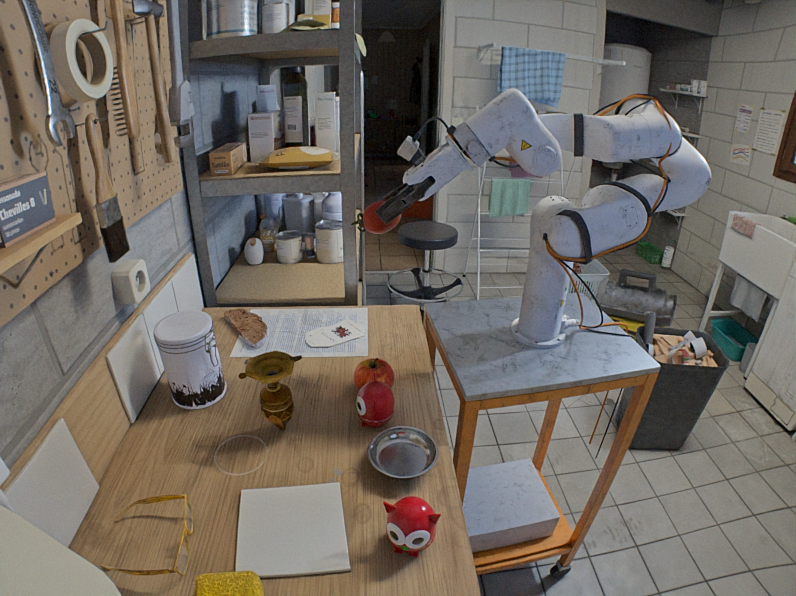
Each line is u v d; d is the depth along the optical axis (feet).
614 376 2.756
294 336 3.221
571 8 8.499
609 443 5.971
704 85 9.440
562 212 2.501
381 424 2.344
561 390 2.721
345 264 3.699
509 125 2.170
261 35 2.842
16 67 1.261
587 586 3.989
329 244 4.508
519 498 4.007
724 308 9.664
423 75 23.549
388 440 2.255
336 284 4.176
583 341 3.114
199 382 2.404
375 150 25.861
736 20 8.086
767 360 6.258
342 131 3.209
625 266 12.077
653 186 2.586
